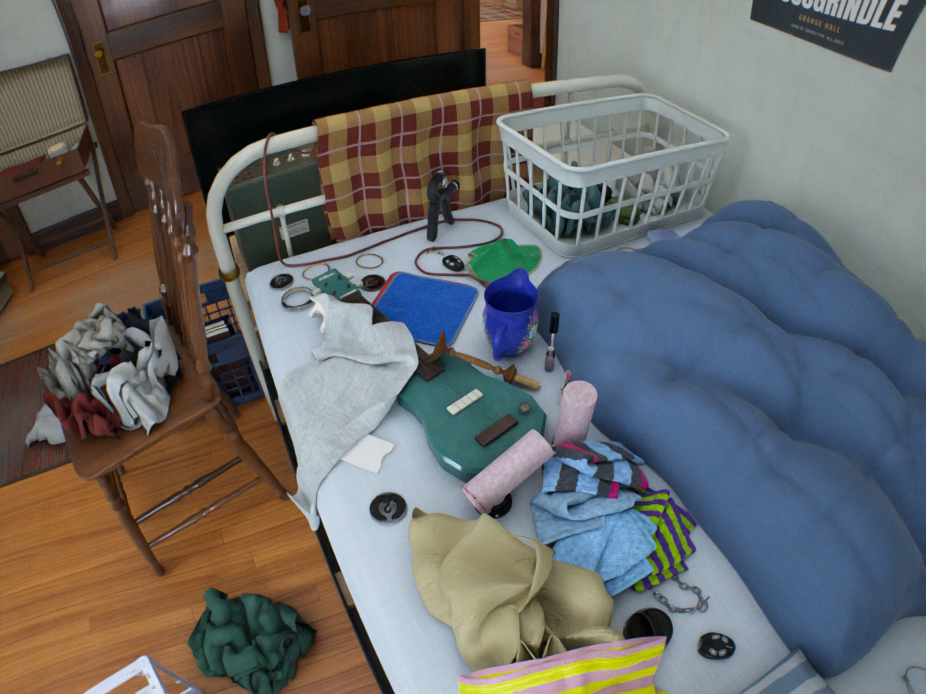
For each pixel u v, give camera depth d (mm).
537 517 805
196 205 2792
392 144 1288
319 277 1196
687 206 1439
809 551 621
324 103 2076
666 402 819
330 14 2278
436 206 1288
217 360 1680
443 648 678
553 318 945
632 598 714
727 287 990
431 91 2227
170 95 2509
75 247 2593
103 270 2412
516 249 1286
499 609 646
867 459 718
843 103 1014
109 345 1109
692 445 785
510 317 976
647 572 696
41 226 2537
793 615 611
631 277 953
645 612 664
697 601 699
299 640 1166
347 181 1294
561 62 1978
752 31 1165
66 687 1091
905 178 937
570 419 826
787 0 1031
